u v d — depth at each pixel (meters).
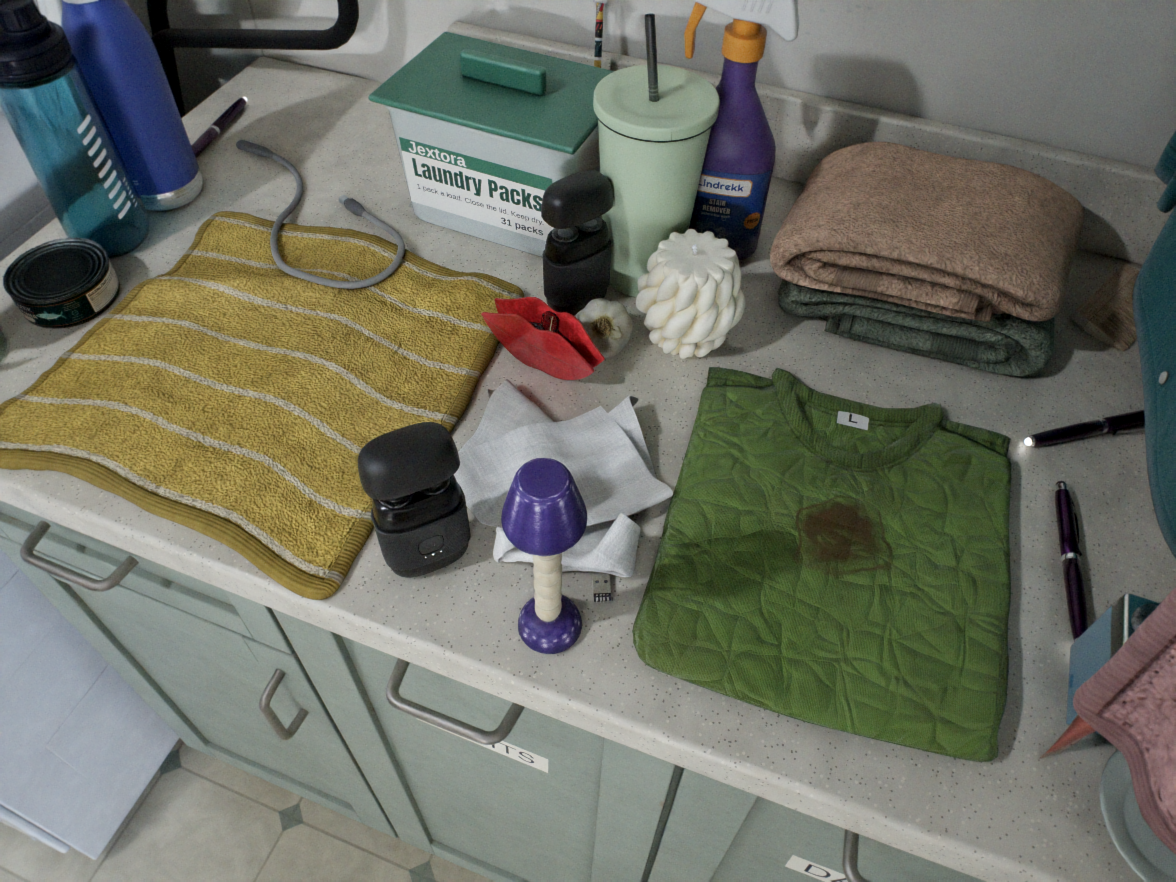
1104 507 0.639
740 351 0.734
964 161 0.752
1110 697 0.275
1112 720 0.280
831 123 0.829
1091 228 0.810
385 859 1.305
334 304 0.748
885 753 0.520
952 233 0.676
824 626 0.562
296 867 1.295
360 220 0.838
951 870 0.598
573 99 0.736
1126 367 0.732
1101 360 0.736
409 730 0.827
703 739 0.524
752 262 0.809
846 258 0.690
